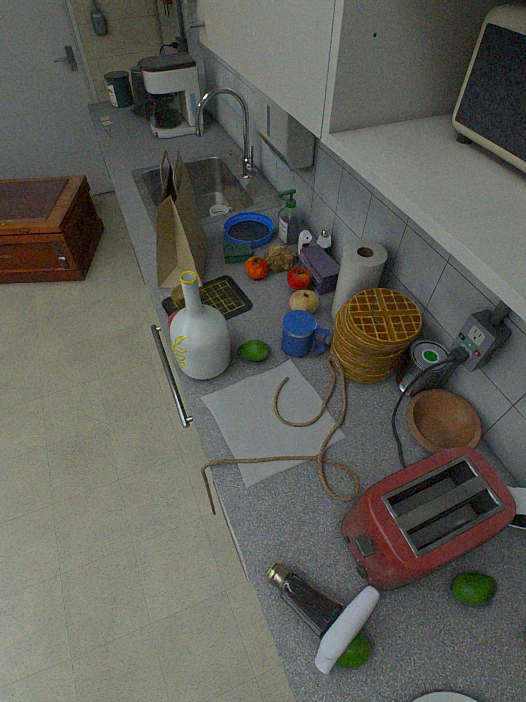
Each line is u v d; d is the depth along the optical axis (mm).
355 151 488
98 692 1270
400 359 1037
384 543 591
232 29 693
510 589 701
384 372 966
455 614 678
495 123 436
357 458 867
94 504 1674
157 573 1509
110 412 1956
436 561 568
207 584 1487
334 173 1126
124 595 1459
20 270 2494
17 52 2324
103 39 2402
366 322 874
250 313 1141
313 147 1171
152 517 1643
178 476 1755
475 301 786
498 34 395
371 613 683
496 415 828
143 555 1549
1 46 2267
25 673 1295
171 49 2398
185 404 1986
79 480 1739
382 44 456
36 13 2220
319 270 1150
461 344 799
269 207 1478
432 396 903
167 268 1168
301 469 852
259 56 631
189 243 1094
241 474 843
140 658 1335
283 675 1307
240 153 1758
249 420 925
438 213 402
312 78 511
